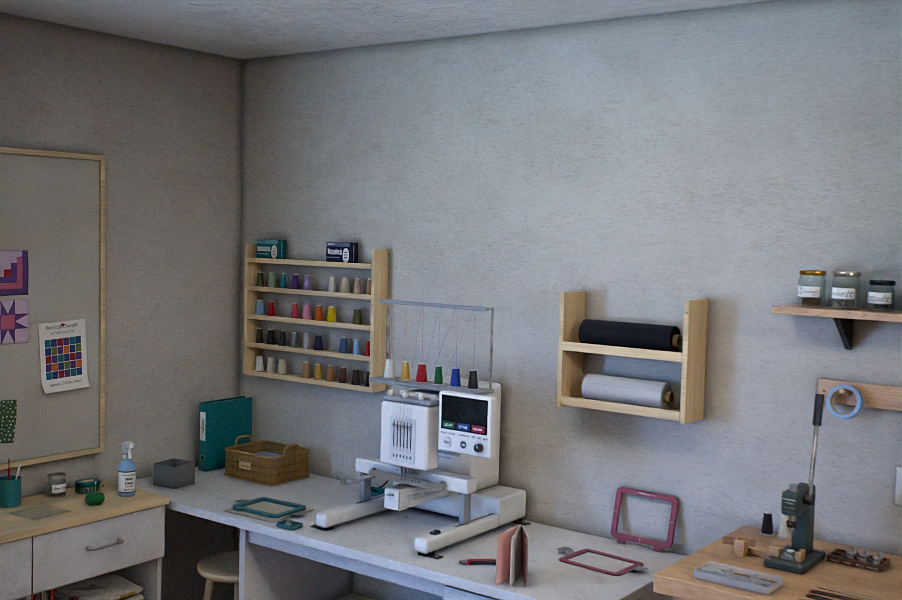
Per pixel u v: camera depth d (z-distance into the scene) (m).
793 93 3.311
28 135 3.976
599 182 3.727
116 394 4.356
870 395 3.193
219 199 4.724
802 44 3.289
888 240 3.162
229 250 4.789
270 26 3.958
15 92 3.925
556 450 3.879
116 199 4.297
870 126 3.180
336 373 4.517
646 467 3.665
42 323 4.033
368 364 4.407
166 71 4.455
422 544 3.455
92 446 4.243
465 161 4.068
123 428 4.394
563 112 3.802
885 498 3.199
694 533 3.570
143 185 4.397
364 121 4.364
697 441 3.549
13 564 3.576
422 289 4.220
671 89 3.552
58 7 3.727
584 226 3.770
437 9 3.571
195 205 4.619
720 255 3.474
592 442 3.788
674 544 3.615
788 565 2.965
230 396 4.848
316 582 4.227
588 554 3.538
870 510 3.226
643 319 3.648
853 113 3.207
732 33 3.420
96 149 4.210
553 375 3.873
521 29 3.886
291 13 3.705
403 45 4.226
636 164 3.640
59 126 4.075
